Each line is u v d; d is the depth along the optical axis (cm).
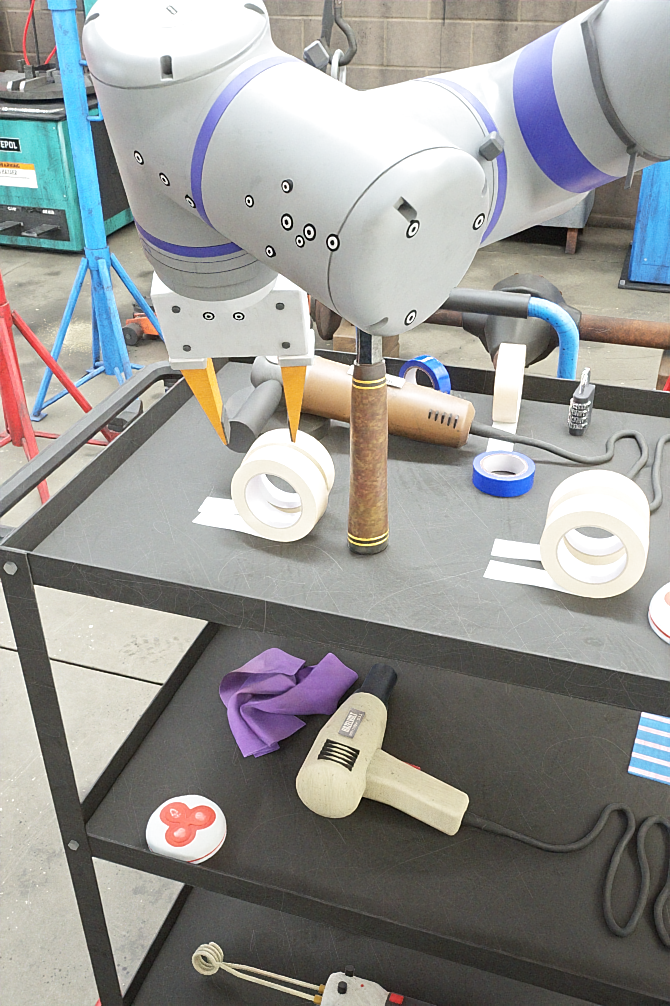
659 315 374.2
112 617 223.1
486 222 54.3
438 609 84.1
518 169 54.0
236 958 137.3
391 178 45.5
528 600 85.0
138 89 50.5
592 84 49.2
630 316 373.7
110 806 113.4
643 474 102.9
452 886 103.8
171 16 51.5
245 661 134.4
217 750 120.6
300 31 468.7
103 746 189.5
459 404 104.1
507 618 83.0
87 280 415.8
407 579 87.8
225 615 82.8
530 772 117.0
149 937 154.9
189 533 94.5
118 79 50.5
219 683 130.7
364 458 85.6
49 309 387.6
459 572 88.6
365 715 116.1
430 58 456.3
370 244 45.7
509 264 426.5
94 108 434.5
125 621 221.8
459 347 350.7
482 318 288.5
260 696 126.6
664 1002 89.9
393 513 97.1
